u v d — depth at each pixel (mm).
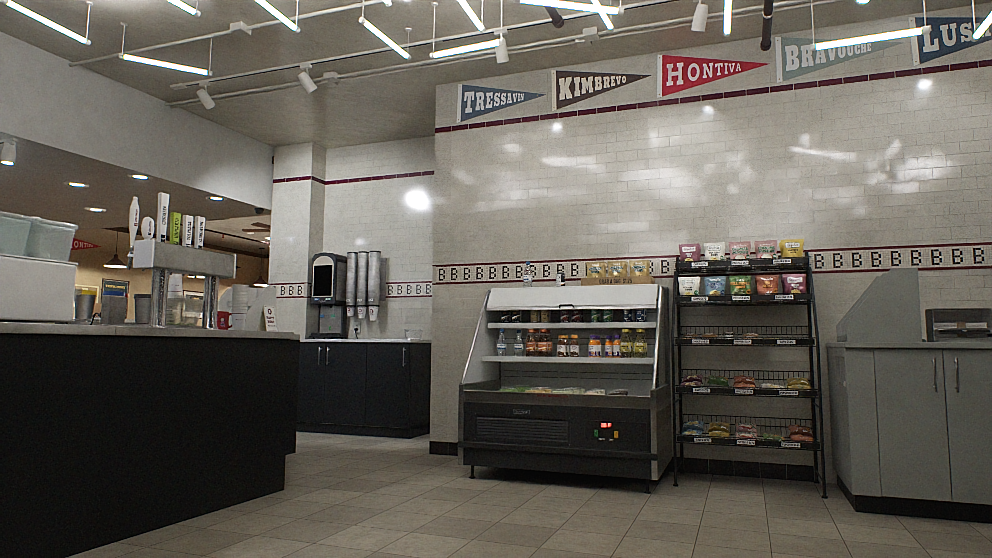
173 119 5899
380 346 6034
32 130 4717
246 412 3530
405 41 4635
